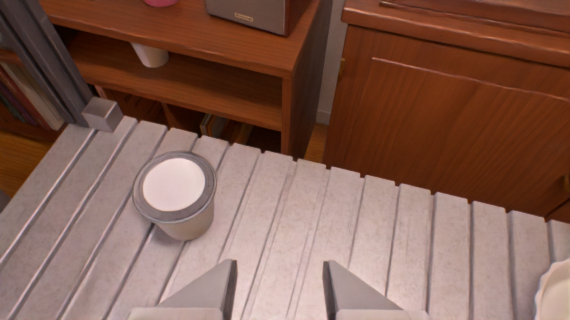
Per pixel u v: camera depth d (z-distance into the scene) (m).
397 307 0.125
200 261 0.495
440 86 0.637
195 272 0.487
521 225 0.535
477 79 0.609
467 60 0.587
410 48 0.598
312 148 1.483
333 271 0.144
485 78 0.604
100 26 0.806
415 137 0.754
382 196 0.554
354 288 0.134
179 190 0.450
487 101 0.635
